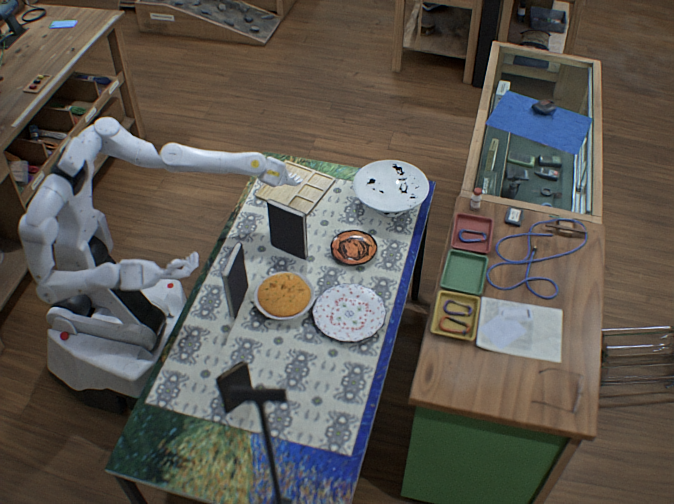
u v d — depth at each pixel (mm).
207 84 4781
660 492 2838
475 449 2334
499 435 2228
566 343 2265
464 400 2125
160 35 5232
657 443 2999
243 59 4990
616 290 3596
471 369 2200
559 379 2173
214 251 2728
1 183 3192
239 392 1530
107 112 4005
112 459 2136
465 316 2335
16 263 3420
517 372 2192
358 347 2437
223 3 5257
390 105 4625
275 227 2650
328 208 2888
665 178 4195
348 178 3010
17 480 2848
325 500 2065
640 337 3394
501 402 2120
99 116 3949
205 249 3764
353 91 4727
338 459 2157
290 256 2713
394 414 3117
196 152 2530
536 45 4633
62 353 2921
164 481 2093
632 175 4206
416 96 4698
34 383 3183
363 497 2853
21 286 3576
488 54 4559
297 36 5202
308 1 5573
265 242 2760
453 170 4202
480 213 2661
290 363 2391
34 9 3779
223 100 4655
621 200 4053
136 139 2509
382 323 2476
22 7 3813
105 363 2829
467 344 2263
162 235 3830
